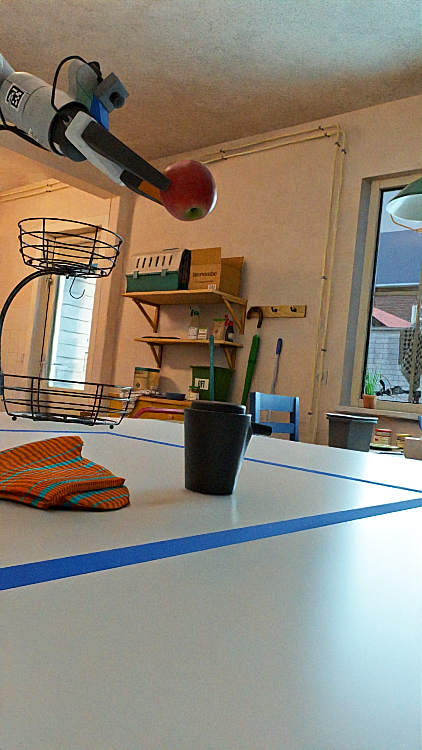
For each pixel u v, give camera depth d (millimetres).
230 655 221
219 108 3514
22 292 5192
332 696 198
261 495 599
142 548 354
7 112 788
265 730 173
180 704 183
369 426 2371
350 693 201
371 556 395
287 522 477
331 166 3437
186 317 4057
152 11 2677
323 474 839
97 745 157
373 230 3293
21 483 444
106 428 1276
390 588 327
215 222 3967
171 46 2933
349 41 2743
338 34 2700
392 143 3208
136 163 686
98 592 273
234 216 3867
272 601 285
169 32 2820
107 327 4449
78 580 286
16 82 772
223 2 2564
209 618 255
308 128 3562
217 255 3561
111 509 456
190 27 2764
